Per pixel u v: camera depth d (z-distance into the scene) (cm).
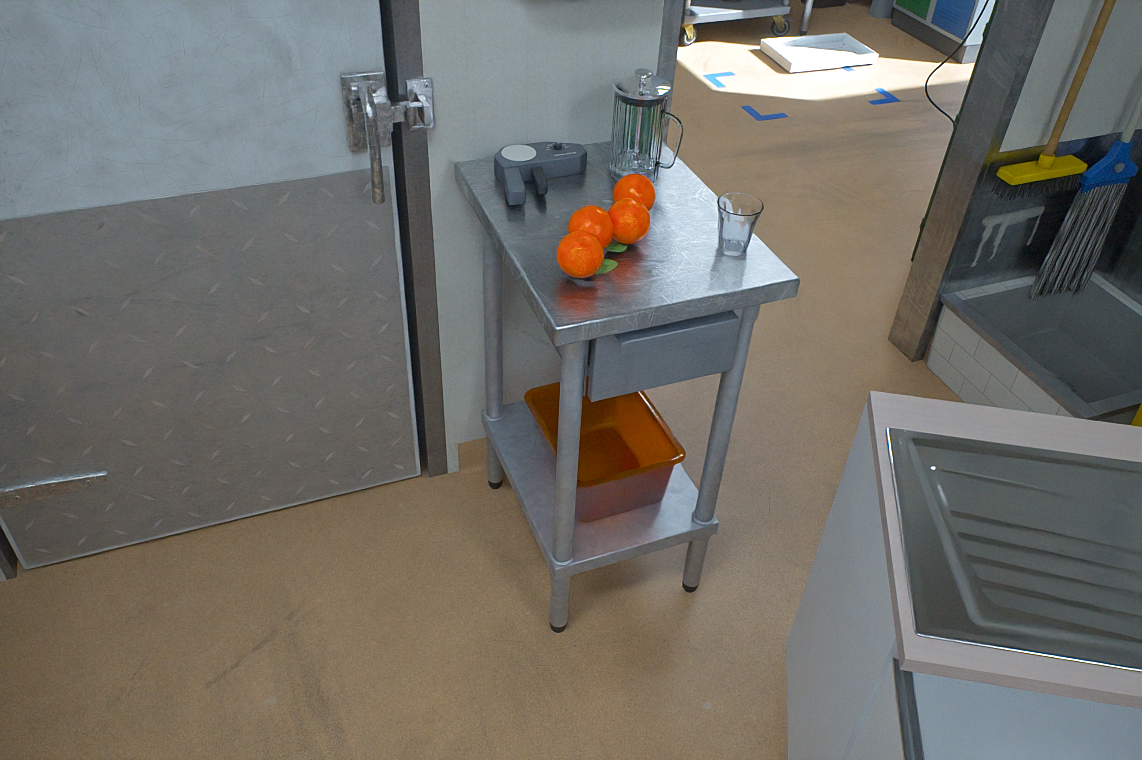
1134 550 133.8
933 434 150.6
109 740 184.4
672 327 155.0
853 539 156.1
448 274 204.6
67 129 157.9
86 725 186.6
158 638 202.5
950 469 145.1
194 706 190.6
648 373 163.0
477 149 188.3
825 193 368.2
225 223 178.3
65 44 149.9
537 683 197.7
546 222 169.1
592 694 196.2
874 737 129.4
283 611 209.0
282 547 222.9
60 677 194.5
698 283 155.9
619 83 171.6
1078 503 140.6
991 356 258.6
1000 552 132.6
